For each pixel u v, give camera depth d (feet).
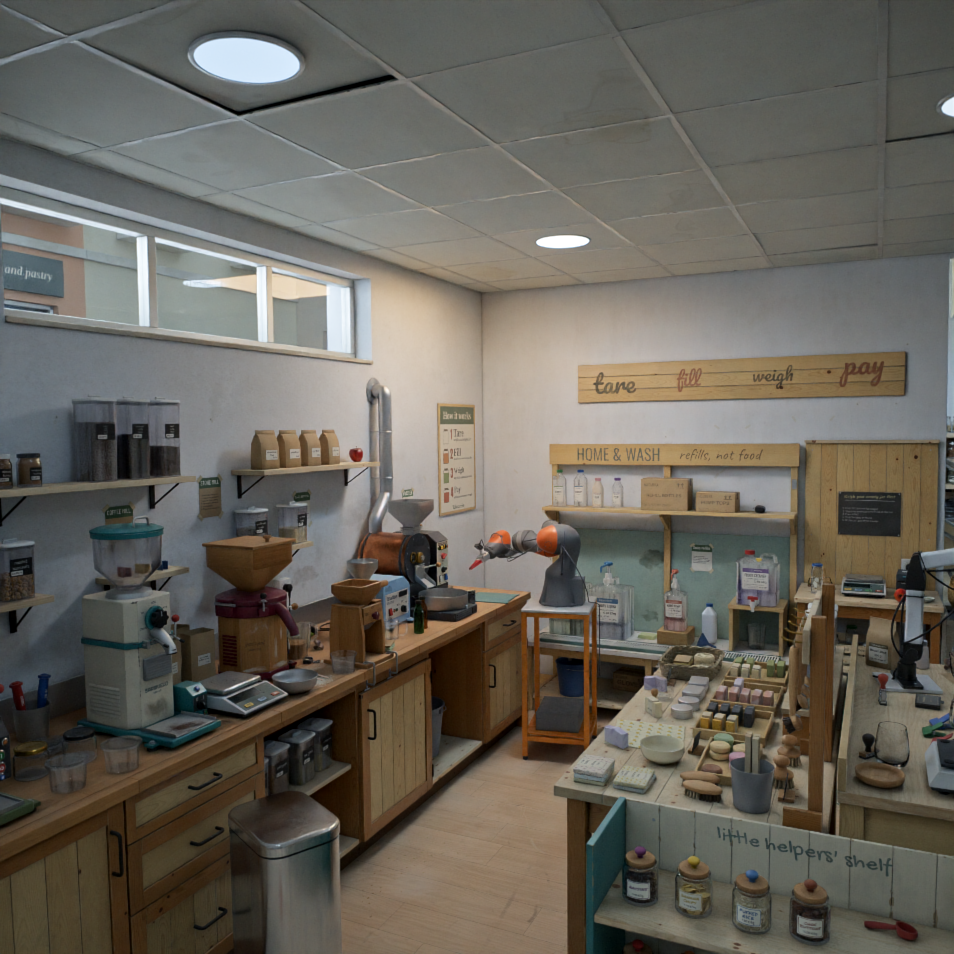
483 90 7.778
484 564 19.921
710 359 17.343
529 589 19.439
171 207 10.962
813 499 16.576
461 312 18.623
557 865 11.363
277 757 11.584
